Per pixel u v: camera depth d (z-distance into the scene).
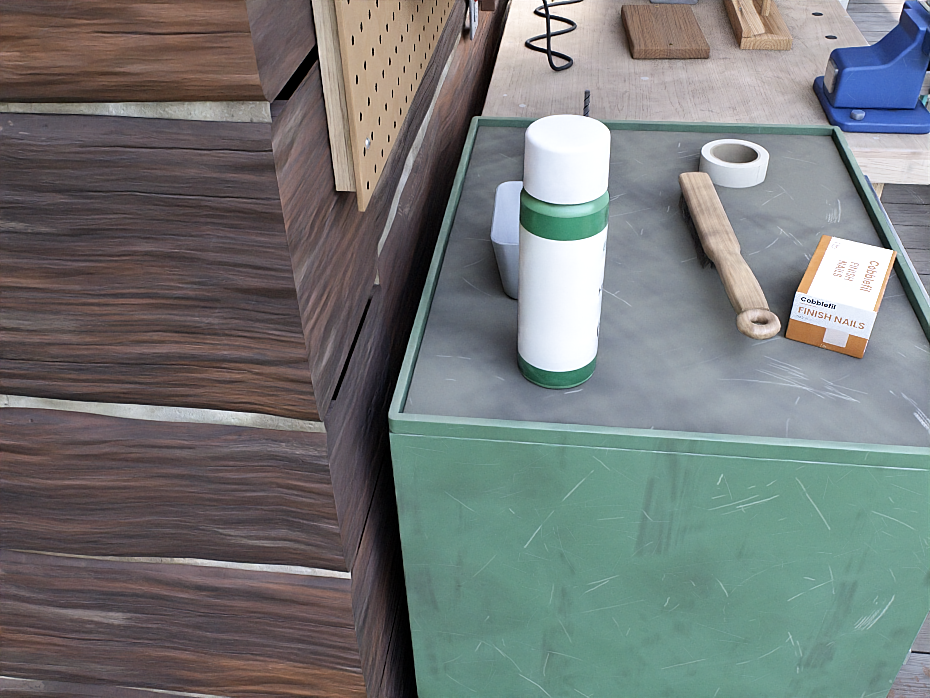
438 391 0.727
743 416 0.694
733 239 0.832
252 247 0.525
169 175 0.502
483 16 1.520
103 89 0.473
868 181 1.060
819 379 0.727
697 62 1.374
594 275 0.664
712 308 0.809
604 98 1.272
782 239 0.901
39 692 0.905
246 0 0.434
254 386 0.598
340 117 0.579
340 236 0.636
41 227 0.534
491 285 0.848
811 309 0.743
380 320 0.789
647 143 1.086
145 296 0.560
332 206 0.611
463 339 0.782
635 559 0.756
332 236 0.615
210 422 0.636
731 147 1.027
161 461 0.658
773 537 0.718
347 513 0.705
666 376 0.735
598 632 0.828
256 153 0.486
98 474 0.671
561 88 1.305
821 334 0.751
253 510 0.683
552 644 0.849
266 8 0.462
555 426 0.676
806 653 0.808
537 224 0.636
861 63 1.160
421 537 0.773
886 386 0.718
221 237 0.524
